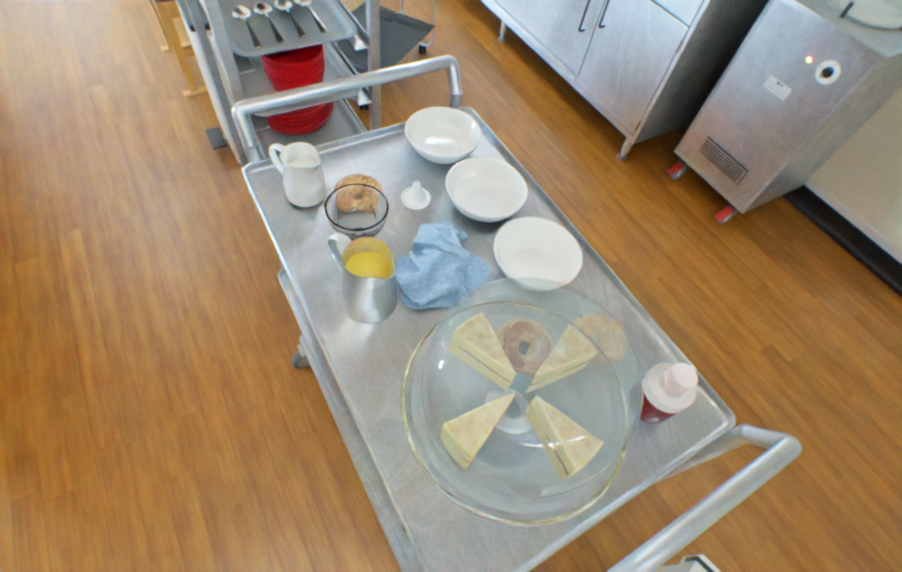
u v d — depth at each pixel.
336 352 0.717
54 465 1.394
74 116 2.186
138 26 2.617
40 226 1.840
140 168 2.055
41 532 1.301
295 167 0.787
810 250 2.213
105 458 1.418
